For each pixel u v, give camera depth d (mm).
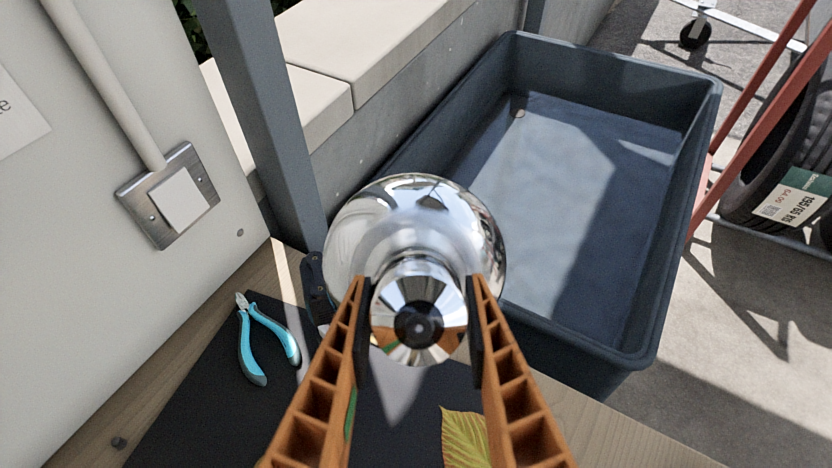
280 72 461
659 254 767
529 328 670
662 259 724
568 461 82
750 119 2190
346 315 127
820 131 1203
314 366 106
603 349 613
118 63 361
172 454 445
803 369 1392
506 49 1198
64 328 409
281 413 468
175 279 503
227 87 463
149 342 506
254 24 409
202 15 403
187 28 1013
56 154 347
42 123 328
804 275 1610
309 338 522
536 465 82
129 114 365
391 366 497
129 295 457
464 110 1092
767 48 2603
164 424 464
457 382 484
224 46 418
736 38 2686
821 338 1455
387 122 862
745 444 1260
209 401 478
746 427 1289
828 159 1205
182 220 456
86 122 357
